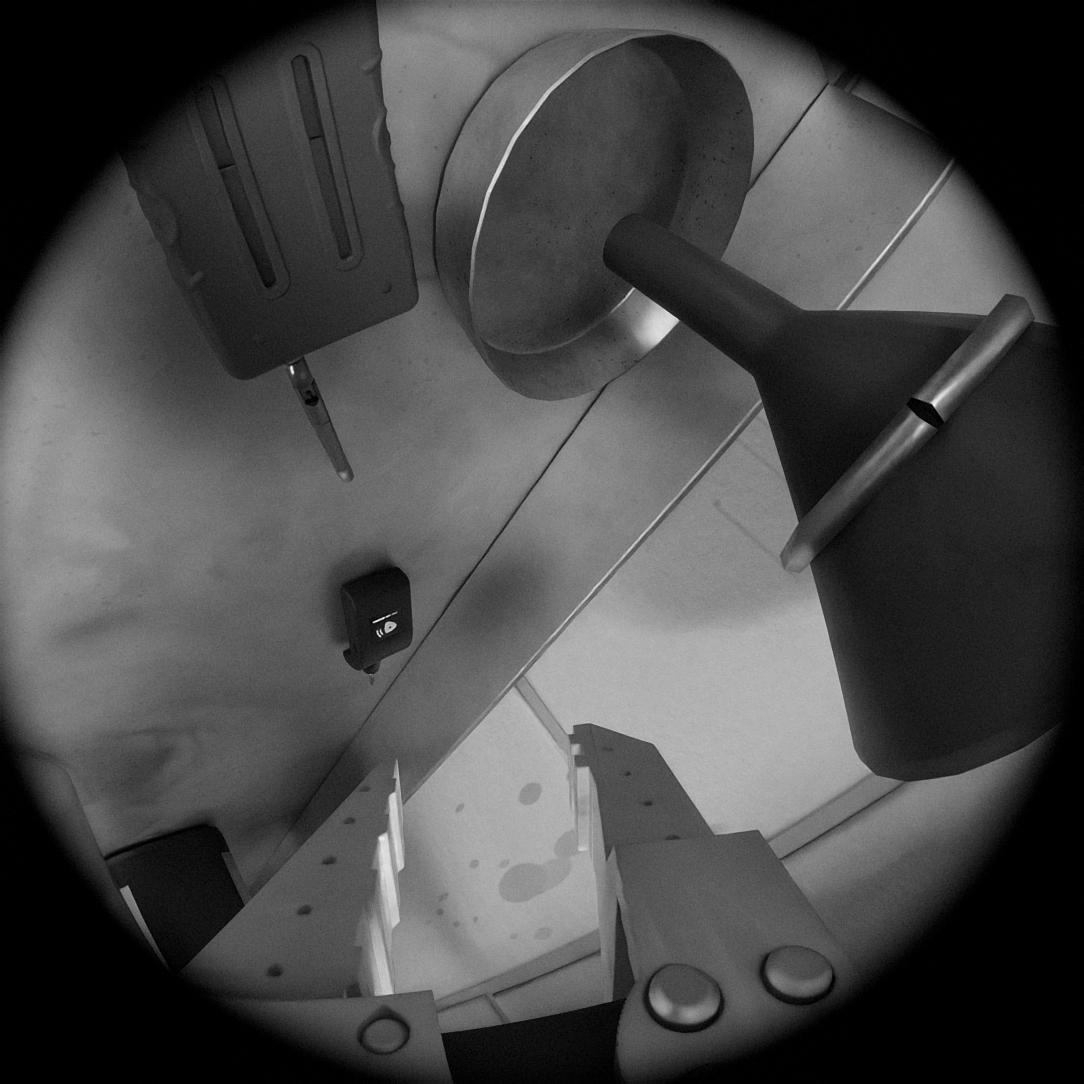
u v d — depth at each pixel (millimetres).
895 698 84
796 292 200
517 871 323
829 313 111
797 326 114
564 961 306
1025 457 66
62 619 148
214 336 104
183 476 145
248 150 81
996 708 63
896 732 83
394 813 84
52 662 156
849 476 89
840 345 102
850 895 202
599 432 260
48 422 107
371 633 247
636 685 267
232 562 183
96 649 167
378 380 167
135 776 242
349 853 67
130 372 114
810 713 215
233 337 106
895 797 193
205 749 269
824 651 211
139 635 177
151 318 108
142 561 156
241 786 339
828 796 210
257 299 103
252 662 239
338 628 267
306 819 471
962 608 71
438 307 160
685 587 249
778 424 118
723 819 240
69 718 180
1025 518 64
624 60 128
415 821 385
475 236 118
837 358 101
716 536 239
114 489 132
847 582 97
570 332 207
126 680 189
